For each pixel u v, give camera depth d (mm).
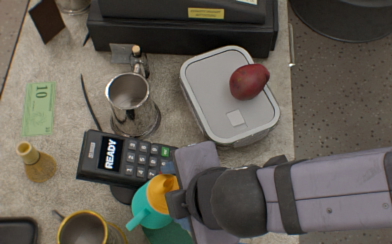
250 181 424
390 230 1851
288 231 398
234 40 1027
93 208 910
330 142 2033
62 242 777
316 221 384
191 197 506
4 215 900
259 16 983
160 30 1006
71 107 1018
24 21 1130
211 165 556
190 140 985
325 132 2056
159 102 1028
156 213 693
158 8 973
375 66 2233
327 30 2276
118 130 981
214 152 560
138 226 894
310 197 386
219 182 438
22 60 1075
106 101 1027
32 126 992
